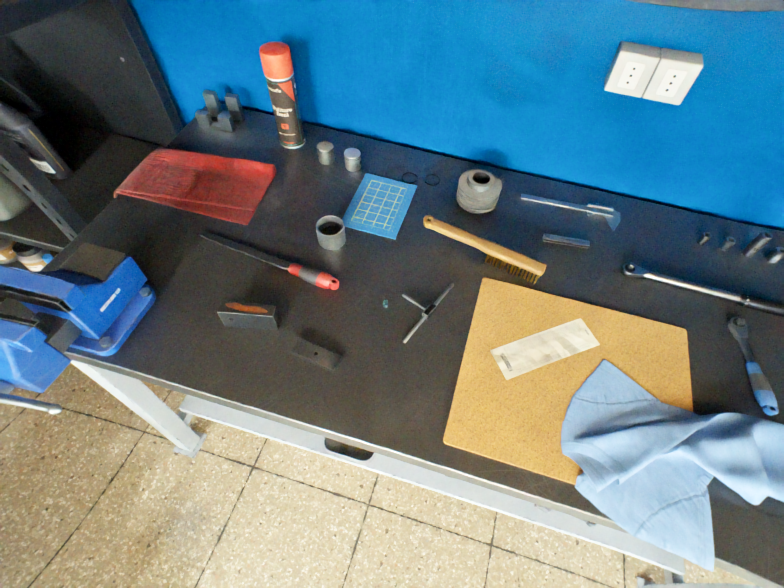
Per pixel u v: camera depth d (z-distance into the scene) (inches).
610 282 38.22
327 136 47.27
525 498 28.97
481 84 40.53
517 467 29.14
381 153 46.23
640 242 41.05
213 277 36.28
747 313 37.16
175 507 56.32
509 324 35.08
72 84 53.86
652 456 28.98
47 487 57.32
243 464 59.56
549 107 40.45
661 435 29.85
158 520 55.47
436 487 50.34
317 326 34.22
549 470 29.00
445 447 29.59
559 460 29.39
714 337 35.65
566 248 40.15
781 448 30.67
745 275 39.48
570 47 36.15
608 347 34.41
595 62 36.51
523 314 35.69
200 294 35.30
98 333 31.64
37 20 37.76
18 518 55.73
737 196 42.16
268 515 56.32
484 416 30.76
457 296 36.52
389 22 38.56
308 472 59.41
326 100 46.40
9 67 54.93
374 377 32.09
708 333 35.83
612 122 39.93
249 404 30.53
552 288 37.52
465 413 30.80
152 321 33.73
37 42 50.75
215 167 43.06
